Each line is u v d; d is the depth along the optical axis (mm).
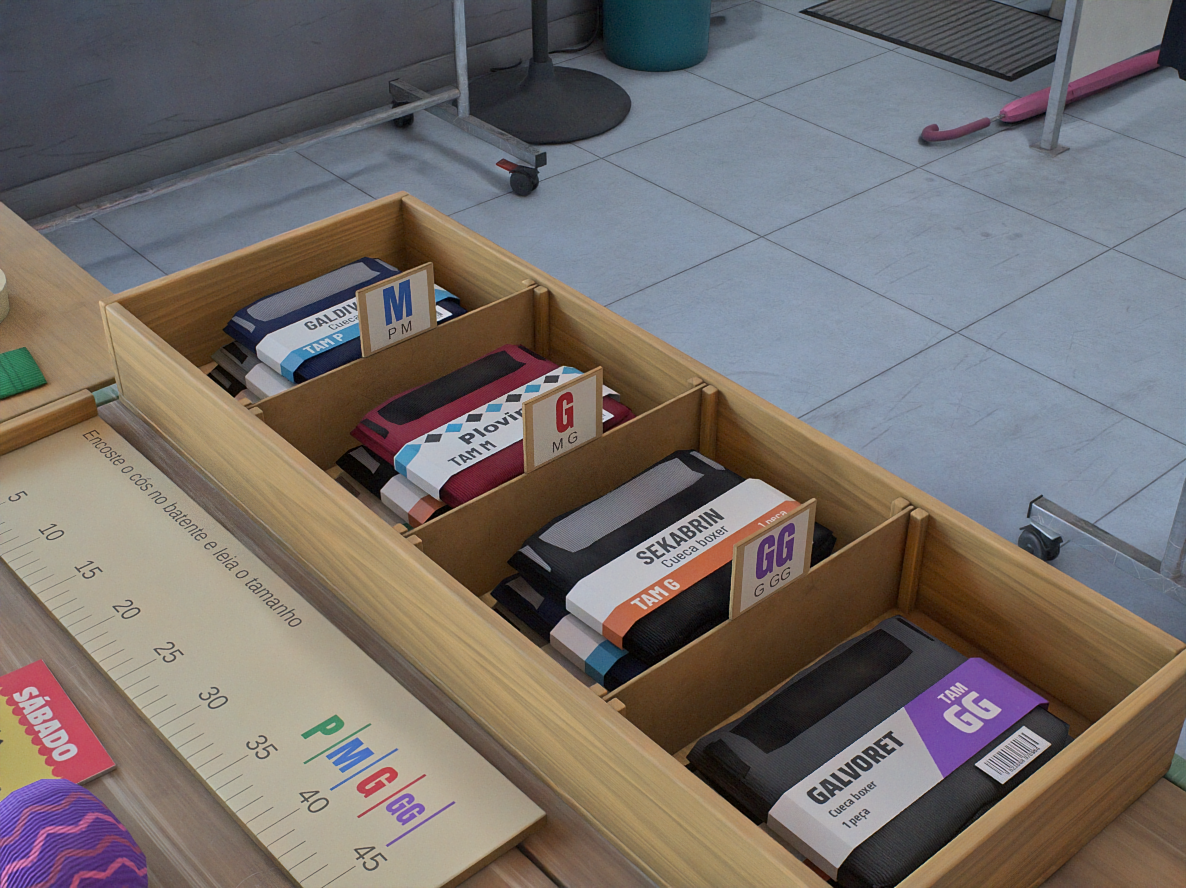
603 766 762
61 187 2939
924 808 747
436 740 837
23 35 2767
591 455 944
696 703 820
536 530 941
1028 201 2971
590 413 925
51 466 1043
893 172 3077
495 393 1012
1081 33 3036
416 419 989
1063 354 2520
